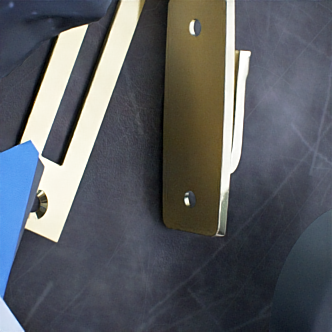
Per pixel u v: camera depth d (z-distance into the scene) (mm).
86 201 277
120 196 284
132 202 286
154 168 289
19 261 267
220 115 272
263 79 309
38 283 272
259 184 315
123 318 291
